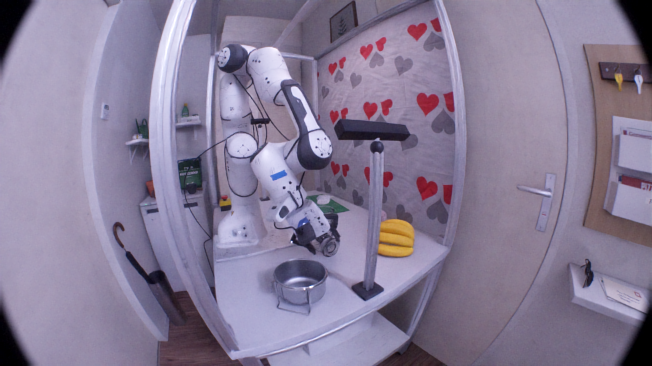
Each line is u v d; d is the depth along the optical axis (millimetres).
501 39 311
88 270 286
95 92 331
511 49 295
